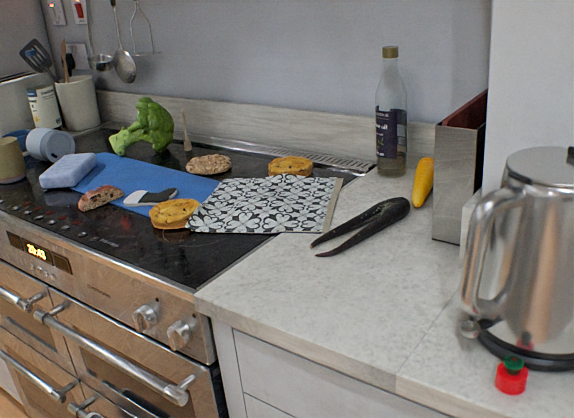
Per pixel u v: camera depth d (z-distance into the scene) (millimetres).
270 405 845
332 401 745
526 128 687
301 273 831
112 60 1661
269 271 844
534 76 656
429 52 1085
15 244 1174
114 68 1718
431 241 886
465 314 702
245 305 766
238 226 996
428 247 869
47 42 1880
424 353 641
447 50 1062
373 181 1137
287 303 762
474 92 1062
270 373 807
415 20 1076
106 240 1000
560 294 552
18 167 1335
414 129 1151
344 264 844
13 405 1897
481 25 1003
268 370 807
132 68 1563
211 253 923
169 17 1484
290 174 1191
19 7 1770
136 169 1338
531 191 542
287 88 1337
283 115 1352
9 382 1762
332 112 1279
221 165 1268
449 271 799
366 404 705
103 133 1690
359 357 646
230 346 843
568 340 566
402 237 907
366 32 1151
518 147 703
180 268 885
